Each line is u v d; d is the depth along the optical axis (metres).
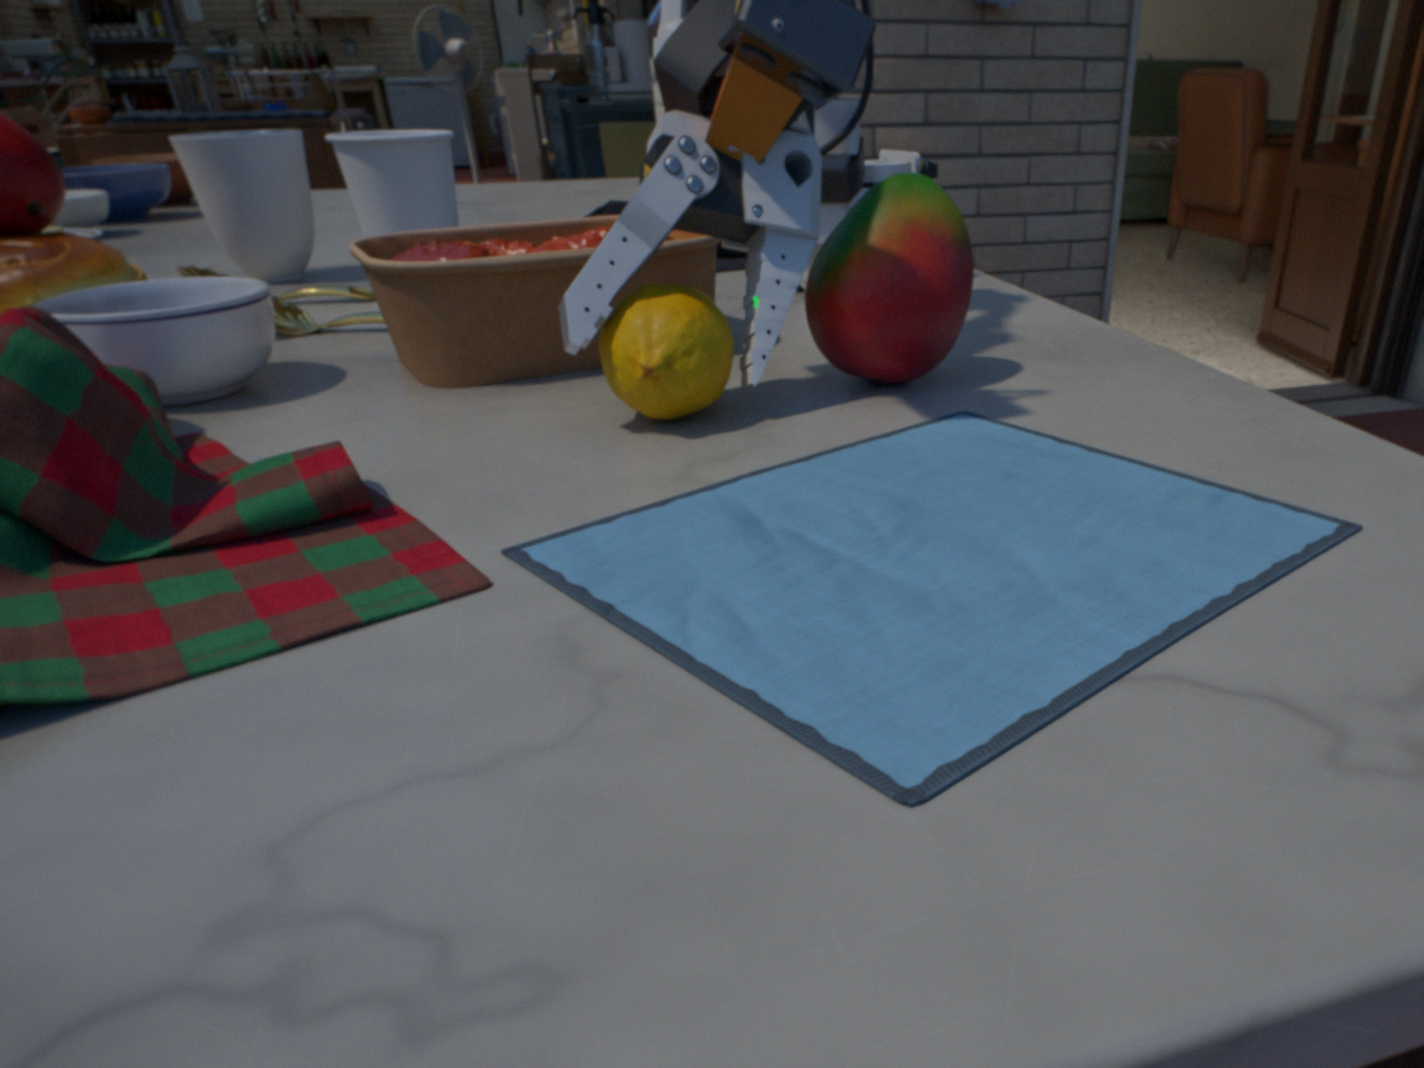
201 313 0.421
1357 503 0.343
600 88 3.303
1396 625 0.268
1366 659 0.253
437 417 0.428
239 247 0.680
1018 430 0.406
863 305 0.426
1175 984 0.163
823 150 0.581
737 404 0.442
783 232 0.405
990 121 2.295
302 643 0.260
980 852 0.191
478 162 10.787
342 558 0.302
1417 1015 0.177
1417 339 3.090
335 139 0.638
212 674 0.246
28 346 0.279
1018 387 0.466
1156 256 5.596
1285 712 0.232
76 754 0.217
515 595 0.283
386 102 10.585
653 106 3.136
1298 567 0.299
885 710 0.230
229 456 0.379
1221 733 0.225
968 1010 0.159
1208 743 0.221
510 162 9.847
